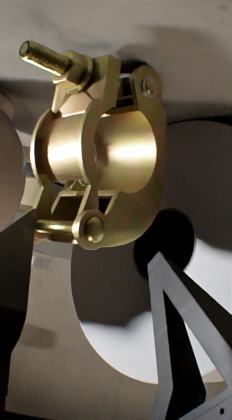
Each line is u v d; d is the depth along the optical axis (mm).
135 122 266
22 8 222
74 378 738
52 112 261
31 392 717
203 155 308
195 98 291
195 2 193
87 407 736
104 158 295
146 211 261
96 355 753
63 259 763
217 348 145
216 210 289
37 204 255
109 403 746
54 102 265
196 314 160
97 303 338
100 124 283
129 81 270
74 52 240
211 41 222
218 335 147
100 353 322
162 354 172
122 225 246
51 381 728
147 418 758
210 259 282
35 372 724
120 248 339
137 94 253
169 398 160
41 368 727
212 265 280
